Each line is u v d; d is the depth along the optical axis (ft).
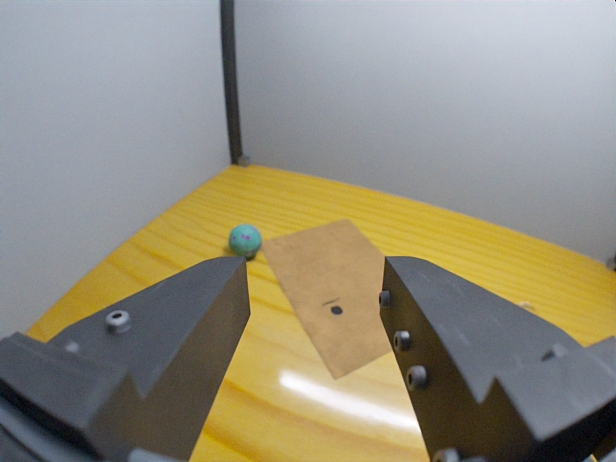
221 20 1.856
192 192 2.305
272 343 1.200
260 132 2.499
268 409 0.946
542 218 1.704
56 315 1.190
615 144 1.030
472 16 1.200
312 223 1.942
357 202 2.172
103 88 1.243
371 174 2.272
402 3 1.366
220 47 2.019
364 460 0.764
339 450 0.804
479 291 0.214
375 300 1.393
